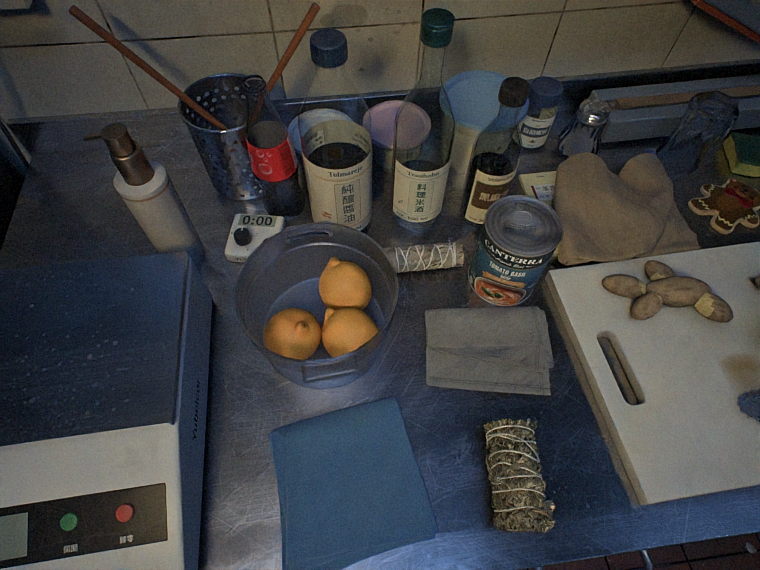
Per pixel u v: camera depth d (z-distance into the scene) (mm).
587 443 527
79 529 415
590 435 532
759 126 785
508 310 598
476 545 474
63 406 434
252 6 617
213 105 674
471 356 568
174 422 439
